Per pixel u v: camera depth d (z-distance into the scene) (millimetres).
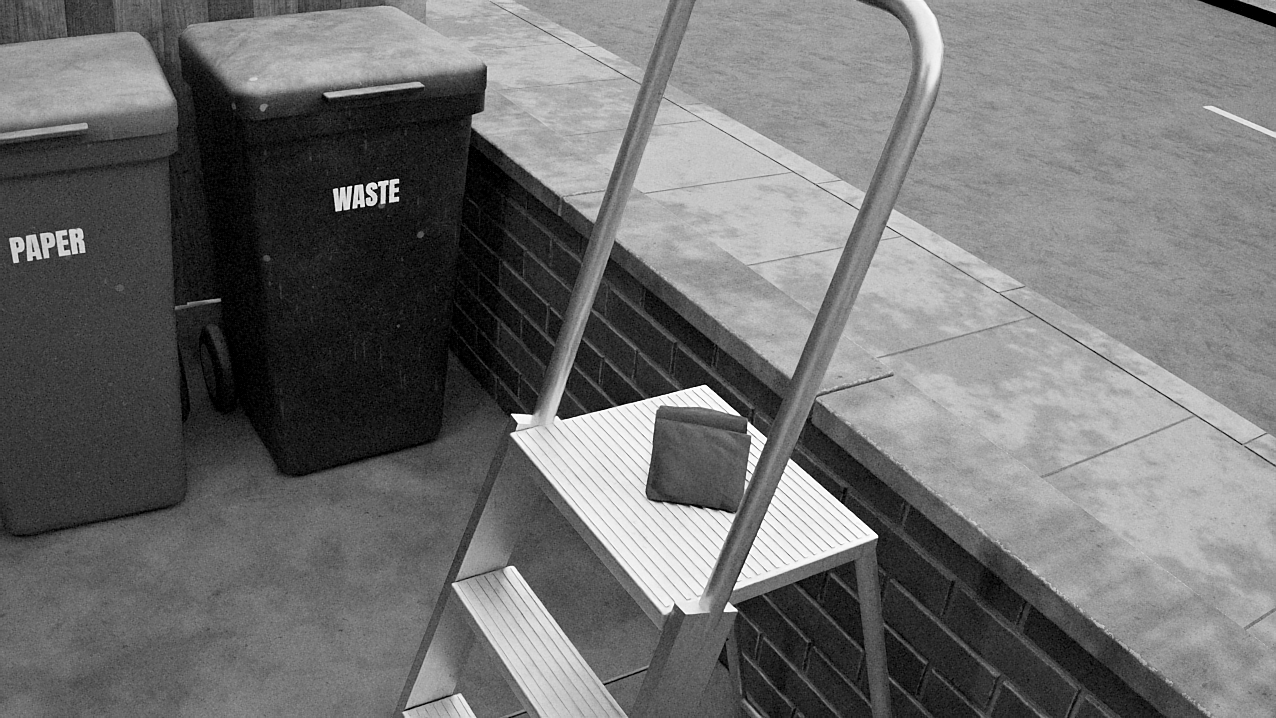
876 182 873
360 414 2375
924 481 1446
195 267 2646
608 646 2050
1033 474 1477
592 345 2235
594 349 2223
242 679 1893
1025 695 1399
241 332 2347
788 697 1863
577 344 1215
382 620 2054
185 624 1989
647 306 2015
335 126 1983
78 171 1798
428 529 2291
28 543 2122
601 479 1167
